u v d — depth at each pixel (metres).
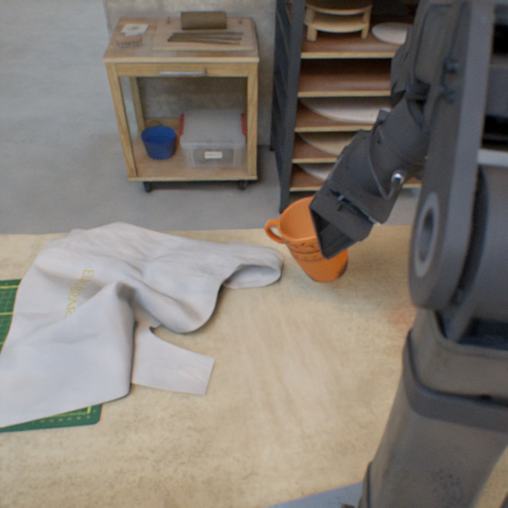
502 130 0.243
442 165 0.201
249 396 0.584
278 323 0.664
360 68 1.882
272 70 2.230
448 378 0.226
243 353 0.628
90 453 0.531
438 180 0.204
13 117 2.630
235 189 2.213
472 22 0.183
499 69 0.186
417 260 0.223
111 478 0.512
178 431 0.551
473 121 0.182
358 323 0.668
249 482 0.512
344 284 0.720
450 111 0.199
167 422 0.558
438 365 0.224
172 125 2.314
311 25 1.677
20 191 2.160
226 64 1.740
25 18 3.765
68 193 2.158
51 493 0.499
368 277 0.732
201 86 2.262
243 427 0.556
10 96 2.807
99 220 2.030
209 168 2.097
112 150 2.418
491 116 0.254
